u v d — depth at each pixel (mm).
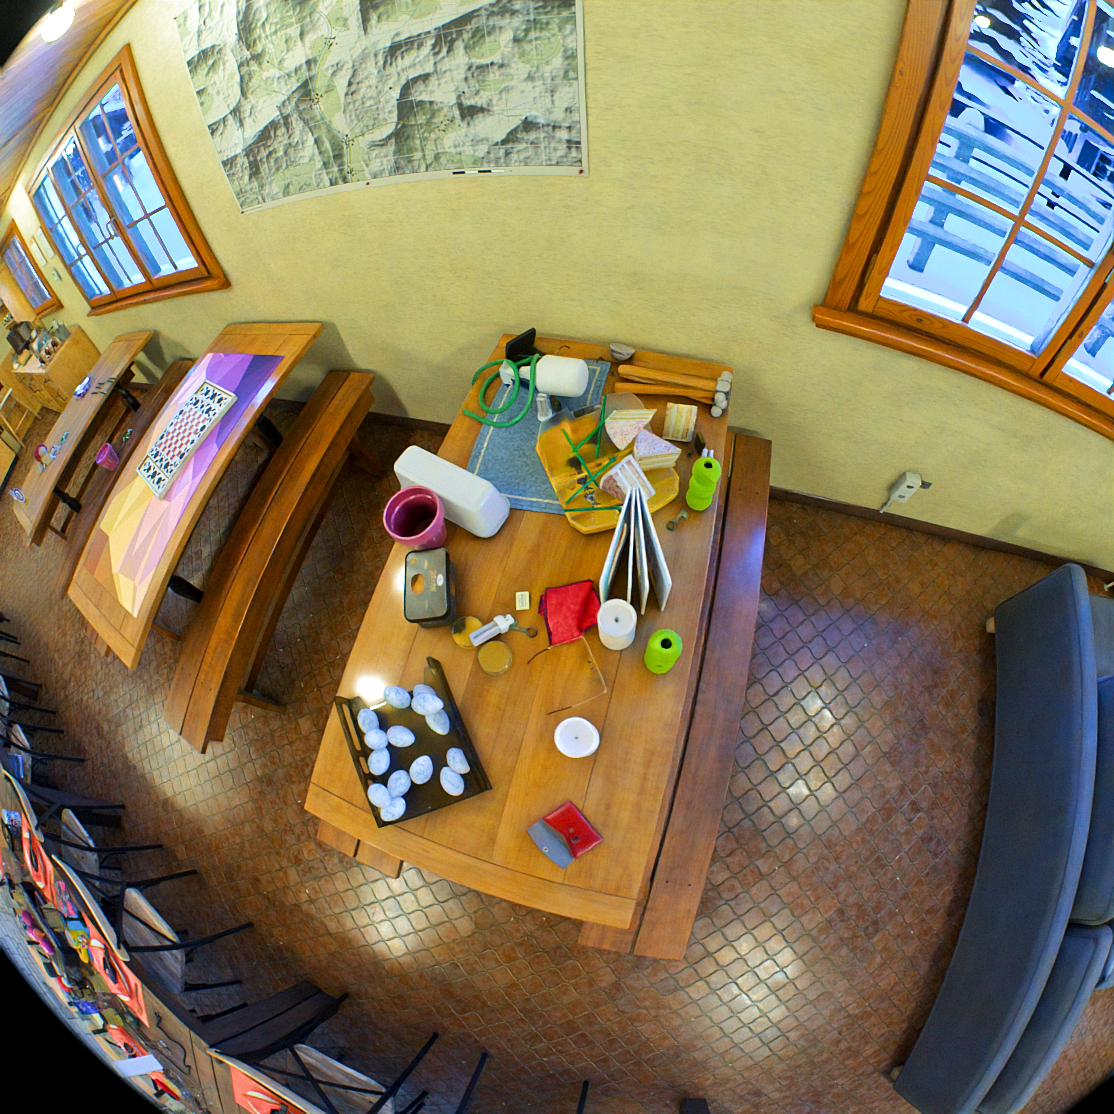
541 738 877
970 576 1801
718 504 1482
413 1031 858
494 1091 713
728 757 1106
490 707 906
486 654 948
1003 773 1202
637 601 1023
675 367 1376
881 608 1749
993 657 1601
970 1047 414
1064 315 809
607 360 1392
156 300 1562
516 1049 864
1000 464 1403
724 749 1117
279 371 1437
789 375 1405
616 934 863
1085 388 936
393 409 2116
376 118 854
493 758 853
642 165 930
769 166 852
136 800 1153
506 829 779
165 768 1287
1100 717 902
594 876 733
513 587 1039
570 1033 924
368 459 1957
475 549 1085
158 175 878
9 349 1949
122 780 1183
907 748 1454
